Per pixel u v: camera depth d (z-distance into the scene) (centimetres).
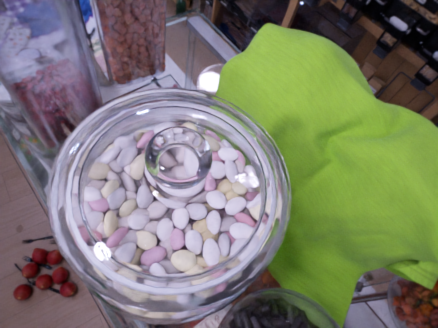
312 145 35.5
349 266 43.6
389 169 30.9
